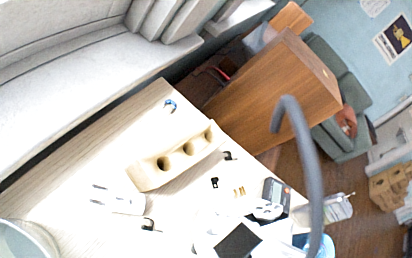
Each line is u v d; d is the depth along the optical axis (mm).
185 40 378
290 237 98
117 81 237
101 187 178
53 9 168
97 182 197
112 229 165
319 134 1734
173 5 269
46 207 138
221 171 308
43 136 145
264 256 56
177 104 352
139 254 157
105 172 211
